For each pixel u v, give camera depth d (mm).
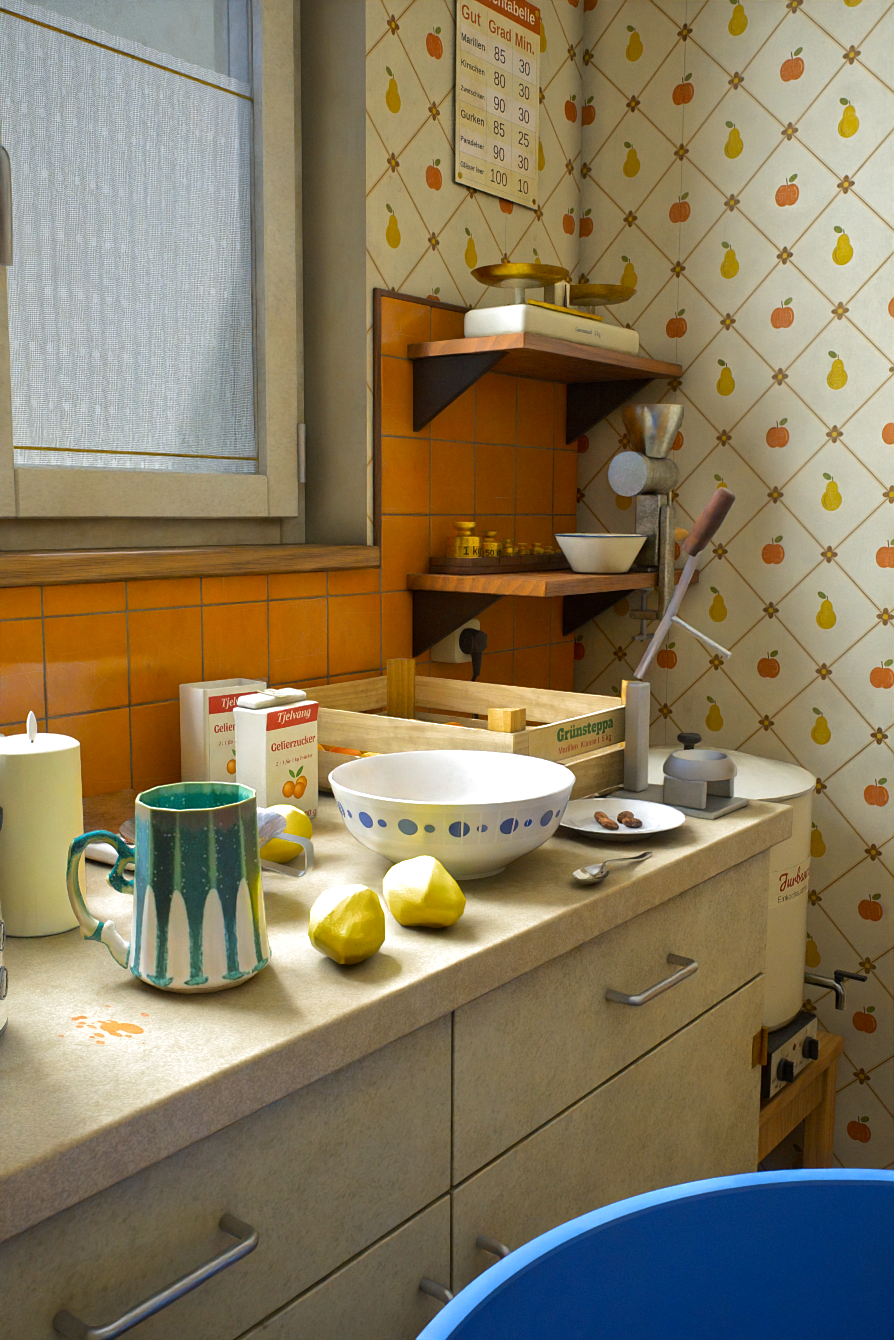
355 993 845
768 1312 800
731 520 1924
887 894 1829
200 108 1544
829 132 1772
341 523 1716
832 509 1823
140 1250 721
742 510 1911
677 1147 1286
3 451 1346
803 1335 805
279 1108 804
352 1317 882
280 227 1638
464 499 1845
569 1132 1106
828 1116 1834
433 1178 947
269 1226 806
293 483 1697
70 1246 681
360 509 1691
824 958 1900
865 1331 806
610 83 1978
